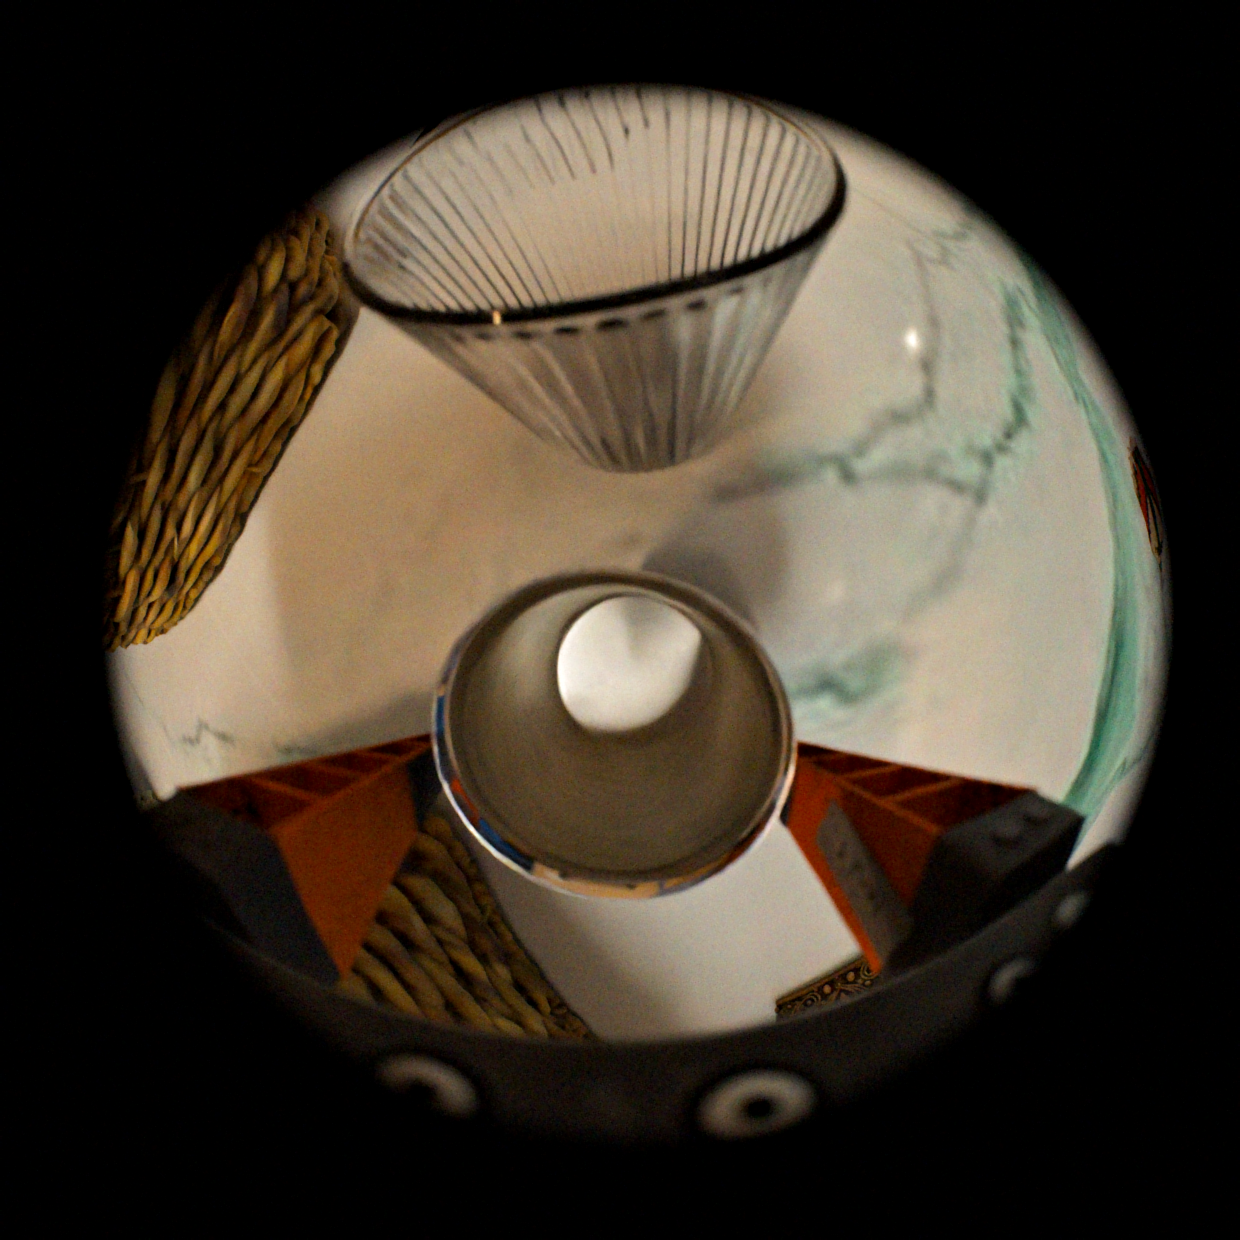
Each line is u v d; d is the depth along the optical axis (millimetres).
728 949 179
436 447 160
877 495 150
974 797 50
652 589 78
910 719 159
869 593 155
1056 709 152
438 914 127
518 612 83
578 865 90
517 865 85
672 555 159
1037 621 148
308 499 167
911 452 146
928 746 160
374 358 157
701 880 82
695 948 180
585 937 183
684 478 155
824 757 79
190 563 141
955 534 149
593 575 76
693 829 96
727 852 83
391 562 167
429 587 167
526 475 159
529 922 185
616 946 183
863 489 150
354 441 162
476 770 91
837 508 152
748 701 98
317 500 166
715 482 154
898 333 139
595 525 159
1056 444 135
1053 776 156
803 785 74
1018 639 150
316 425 162
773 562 156
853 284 137
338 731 179
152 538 97
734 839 83
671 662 148
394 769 66
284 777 52
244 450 135
